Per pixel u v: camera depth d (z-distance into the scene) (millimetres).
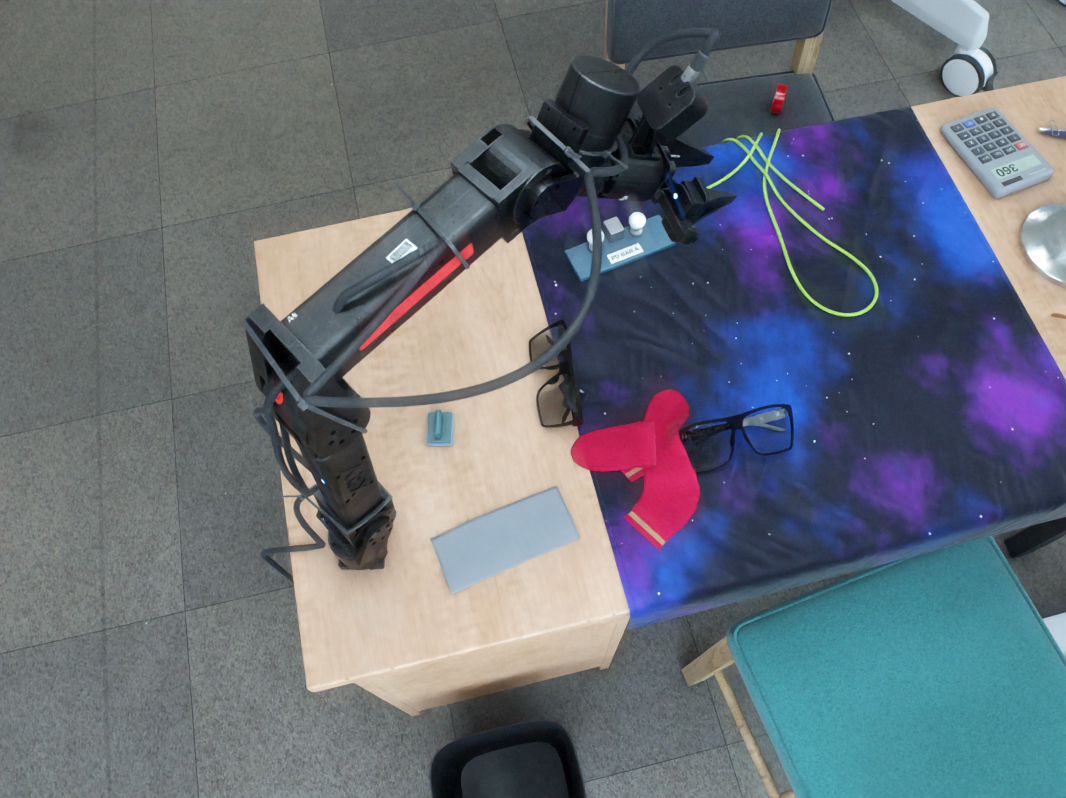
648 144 762
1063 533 1598
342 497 835
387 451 1095
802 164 1270
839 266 1192
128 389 1990
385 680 1215
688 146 841
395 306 634
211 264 2133
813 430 1088
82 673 1715
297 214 2191
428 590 1017
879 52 2372
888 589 1262
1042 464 1058
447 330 1168
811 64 1692
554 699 1669
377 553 974
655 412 1102
